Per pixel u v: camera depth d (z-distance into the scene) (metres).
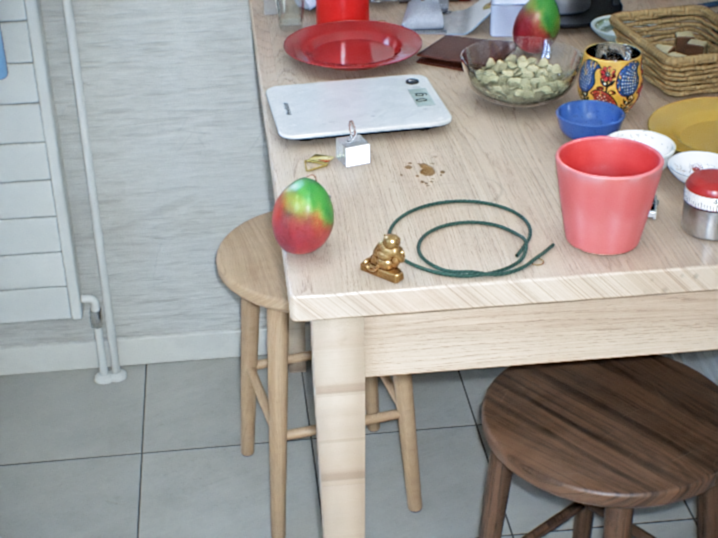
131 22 2.232
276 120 1.640
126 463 2.283
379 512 2.156
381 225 1.424
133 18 2.229
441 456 2.284
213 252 2.467
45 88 2.190
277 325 1.926
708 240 1.381
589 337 1.407
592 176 1.300
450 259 1.355
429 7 1.964
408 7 2.013
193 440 2.337
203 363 2.554
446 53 1.851
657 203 1.444
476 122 1.668
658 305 1.397
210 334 2.538
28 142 2.243
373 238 1.399
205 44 2.266
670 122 1.616
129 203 2.397
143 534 2.120
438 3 1.969
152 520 2.150
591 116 1.634
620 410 1.628
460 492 2.197
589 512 1.877
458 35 1.956
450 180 1.520
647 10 1.849
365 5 1.974
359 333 1.352
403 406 2.055
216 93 2.312
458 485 2.214
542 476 1.520
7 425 2.388
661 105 1.705
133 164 2.361
